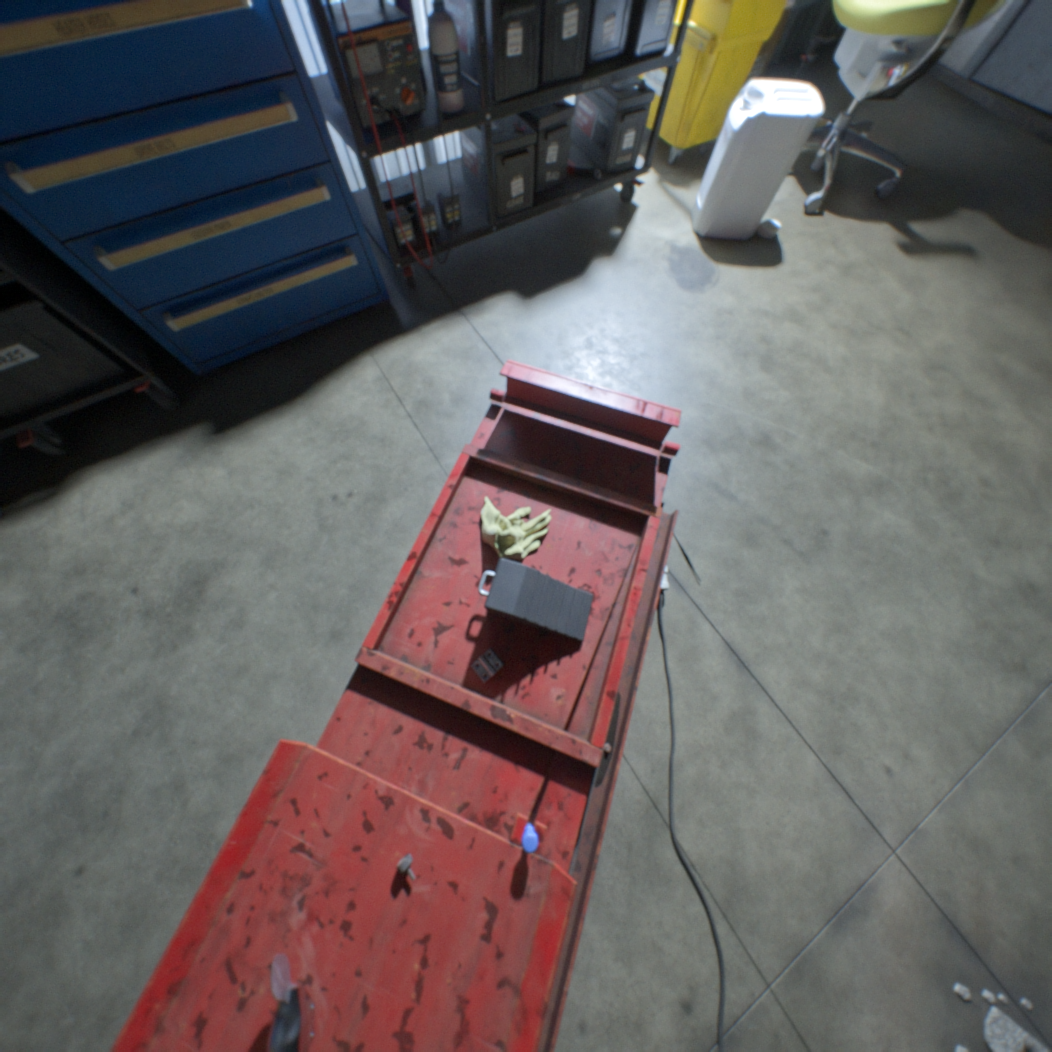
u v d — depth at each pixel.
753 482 1.094
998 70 1.997
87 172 0.759
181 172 0.851
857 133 1.563
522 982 0.490
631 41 1.169
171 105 0.770
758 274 1.454
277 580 0.976
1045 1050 0.649
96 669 0.890
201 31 0.721
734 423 1.176
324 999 0.485
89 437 1.148
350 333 1.324
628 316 1.361
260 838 0.550
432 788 0.586
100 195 0.814
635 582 0.685
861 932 0.713
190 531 1.029
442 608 0.695
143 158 0.783
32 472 1.100
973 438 1.157
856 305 1.387
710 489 1.084
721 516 1.051
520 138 1.180
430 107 1.065
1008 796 0.797
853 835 0.771
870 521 1.046
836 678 0.887
